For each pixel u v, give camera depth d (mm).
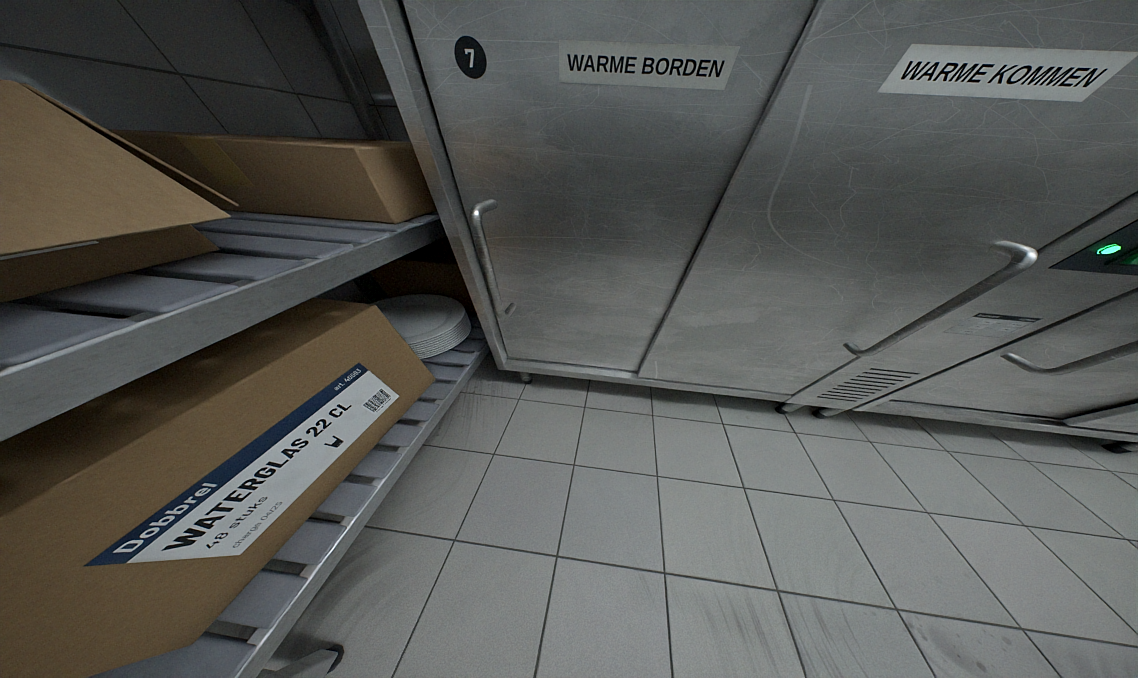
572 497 562
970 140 233
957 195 266
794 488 601
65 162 160
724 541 511
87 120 181
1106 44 185
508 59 241
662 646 399
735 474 620
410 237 359
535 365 660
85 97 338
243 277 211
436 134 291
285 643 383
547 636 401
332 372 339
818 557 498
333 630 396
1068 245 287
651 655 391
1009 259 310
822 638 414
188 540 241
